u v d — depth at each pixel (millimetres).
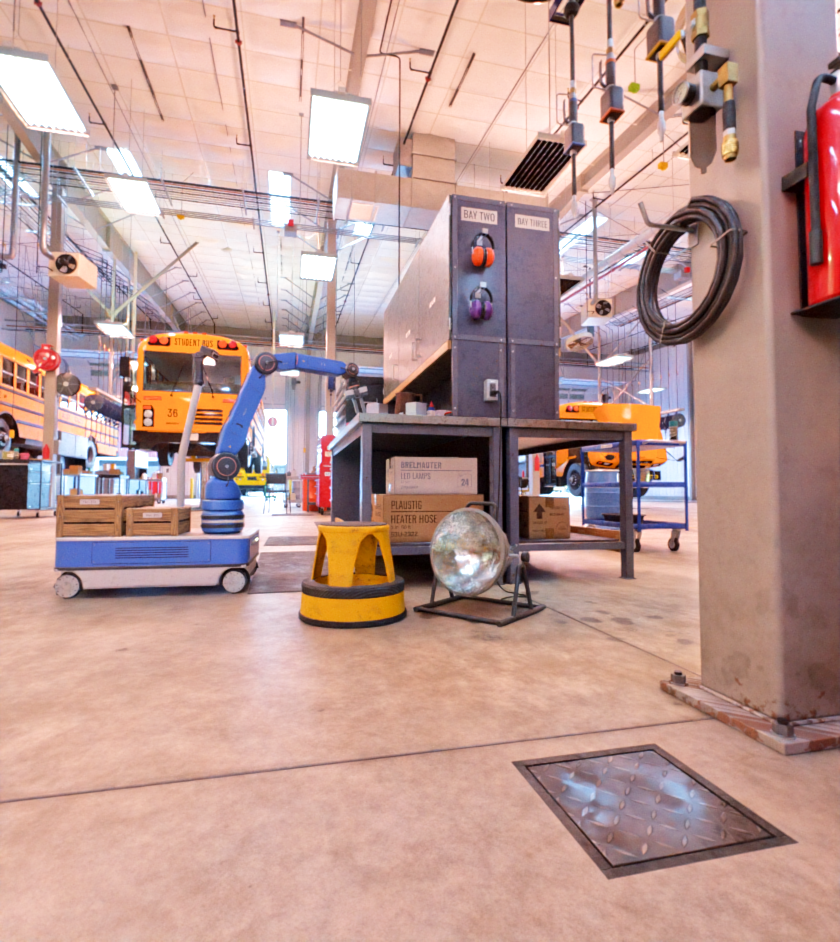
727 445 1193
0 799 837
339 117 6496
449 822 781
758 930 590
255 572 2981
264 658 1540
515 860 701
